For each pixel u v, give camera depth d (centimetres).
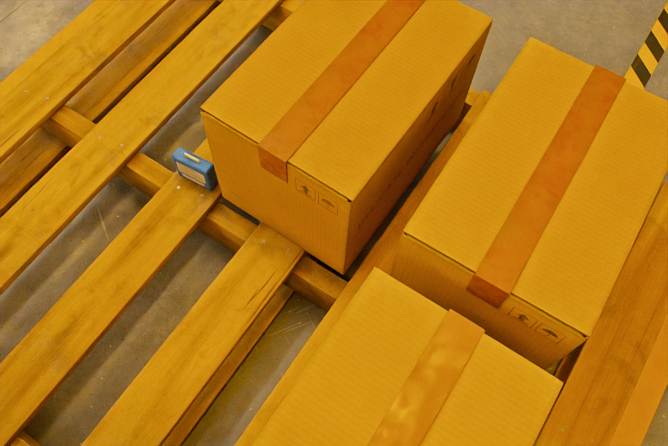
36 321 114.7
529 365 74.8
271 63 93.8
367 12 98.8
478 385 73.6
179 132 133.7
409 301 77.9
